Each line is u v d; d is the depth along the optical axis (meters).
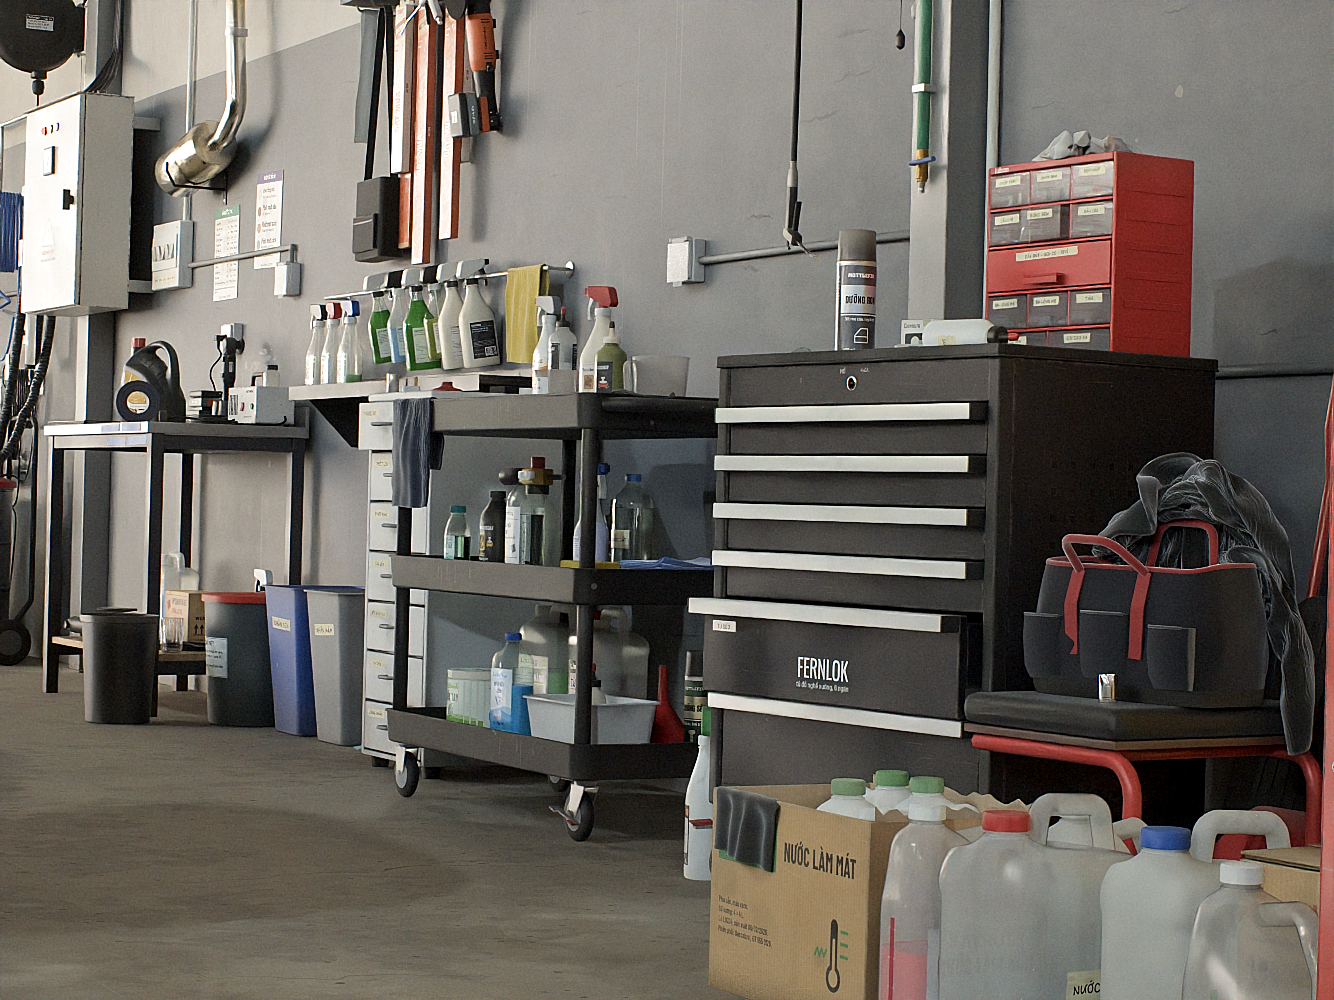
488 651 6.377
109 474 9.727
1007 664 4.008
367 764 6.637
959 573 4.008
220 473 8.771
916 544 4.138
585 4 6.673
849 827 3.380
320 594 7.156
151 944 3.910
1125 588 3.727
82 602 9.682
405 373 7.540
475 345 6.969
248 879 4.600
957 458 4.017
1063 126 5.024
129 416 8.217
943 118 5.183
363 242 7.537
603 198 6.567
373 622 6.562
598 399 5.195
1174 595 3.660
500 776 6.435
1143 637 3.693
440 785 6.197
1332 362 4.372
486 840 5.218
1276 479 4.507
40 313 9.667
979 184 5.207
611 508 5.778
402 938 4.029
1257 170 4.565
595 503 5.211
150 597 7.846
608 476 6.510
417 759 5.930
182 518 8.886
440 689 6.317
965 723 3.849
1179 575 3.662
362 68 7.660
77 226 9.201
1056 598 3.826
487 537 5.759
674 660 6.216
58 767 6.356
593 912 4.336
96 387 9.701
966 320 4.092
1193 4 4.715
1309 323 4.448
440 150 7.380
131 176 9.292
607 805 5.878
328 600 7.111
